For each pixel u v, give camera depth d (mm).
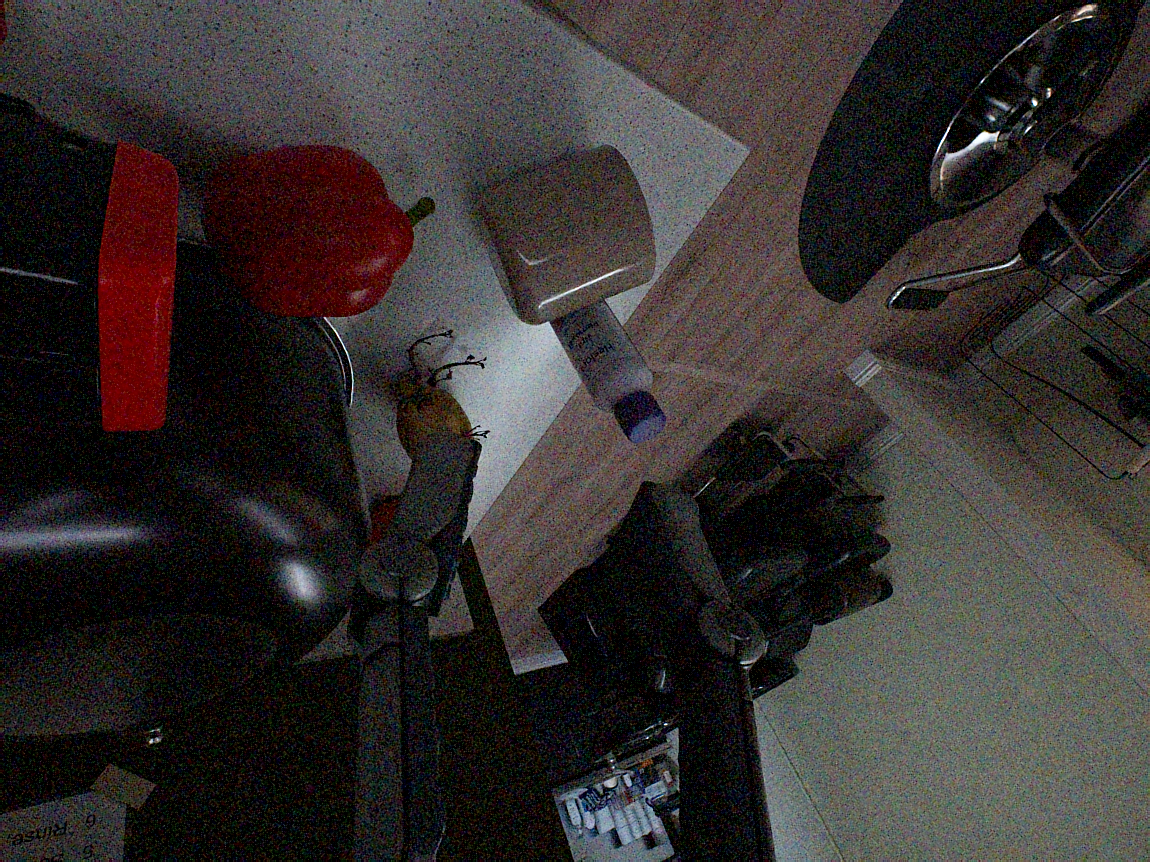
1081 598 1960
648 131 340
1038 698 2792
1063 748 2706
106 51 225
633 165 354
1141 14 1652
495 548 2691
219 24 231
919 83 1524
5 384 118
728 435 2715
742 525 3512
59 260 107
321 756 470
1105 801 2581
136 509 206
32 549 192
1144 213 1559
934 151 1730
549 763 3802
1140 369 2603
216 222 238
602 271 301
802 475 3329
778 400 2635
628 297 442
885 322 2459
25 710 237
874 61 1418
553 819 528
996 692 2923
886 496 3413
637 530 126
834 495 3659
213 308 277
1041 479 2635
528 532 2694
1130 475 2601
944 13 1389
